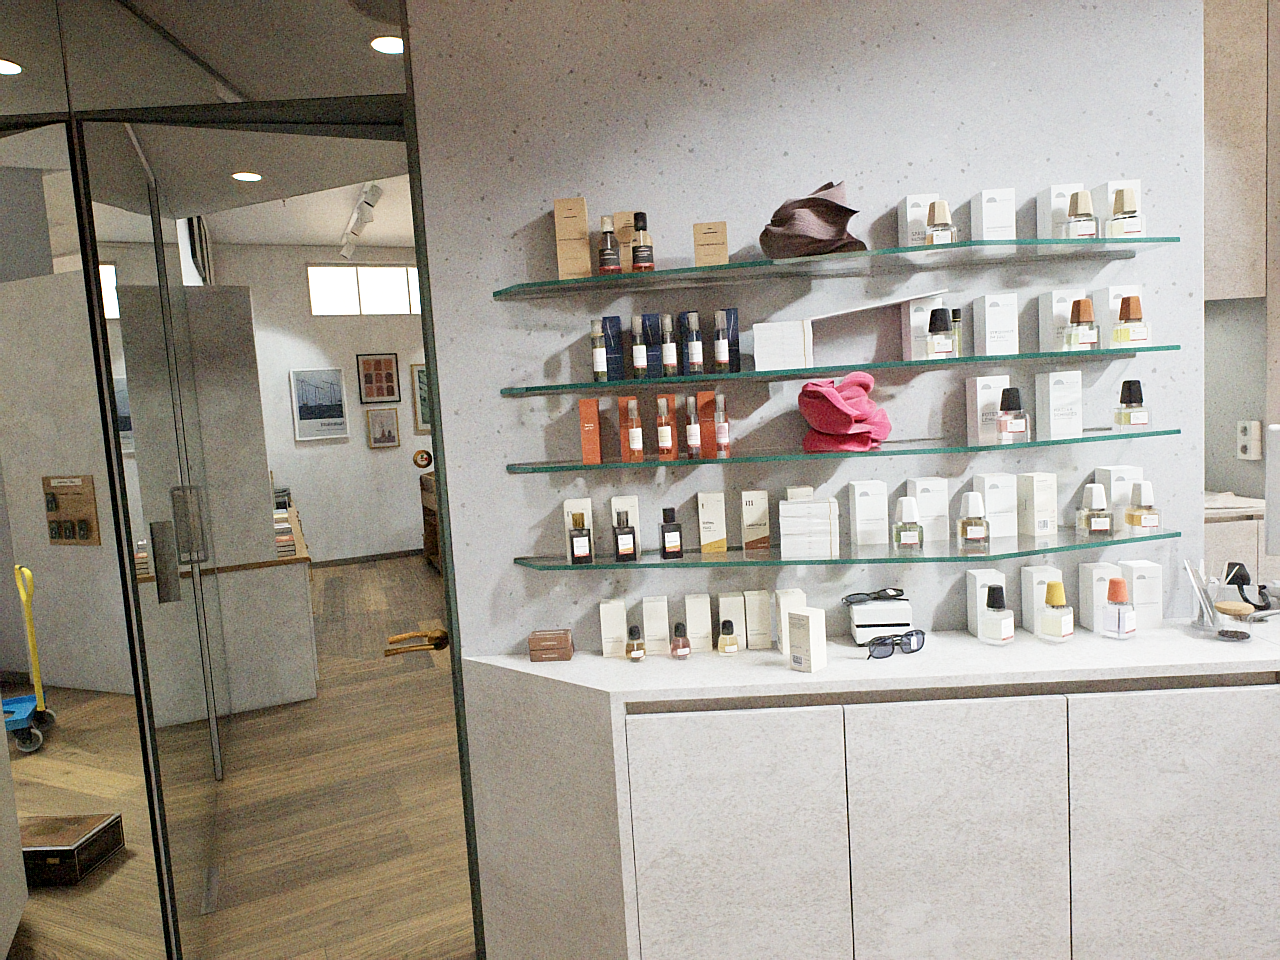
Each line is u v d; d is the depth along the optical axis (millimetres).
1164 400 1722
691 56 1680
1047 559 1758
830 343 1726
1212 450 3341
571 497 1769
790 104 1684
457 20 1684
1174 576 1755
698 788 1546
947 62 1670
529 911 1754
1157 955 1544
